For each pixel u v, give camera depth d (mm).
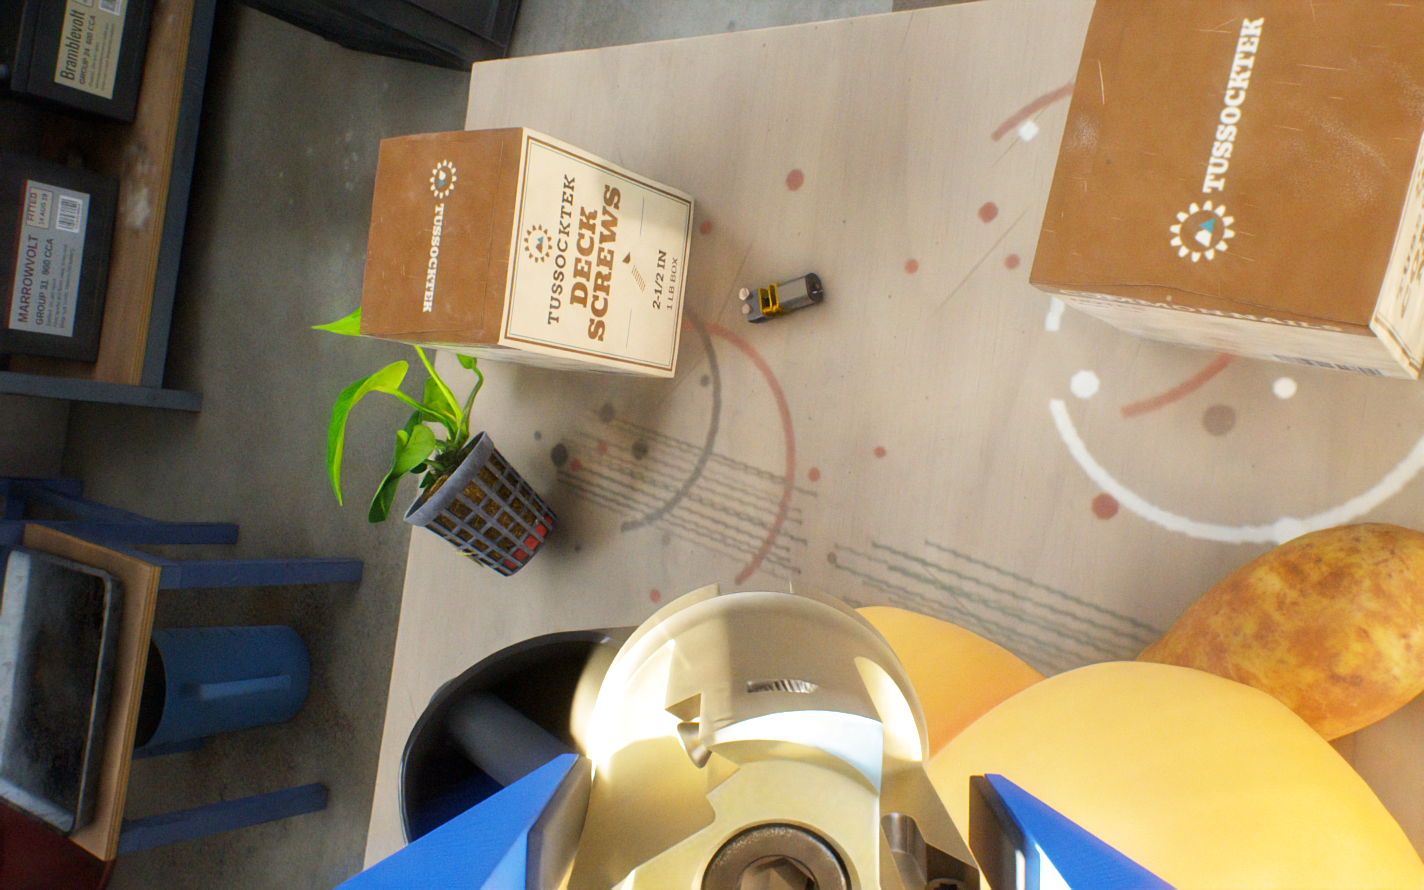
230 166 2080
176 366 2125
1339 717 317
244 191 2048
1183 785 240
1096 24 310
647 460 527
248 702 1739
